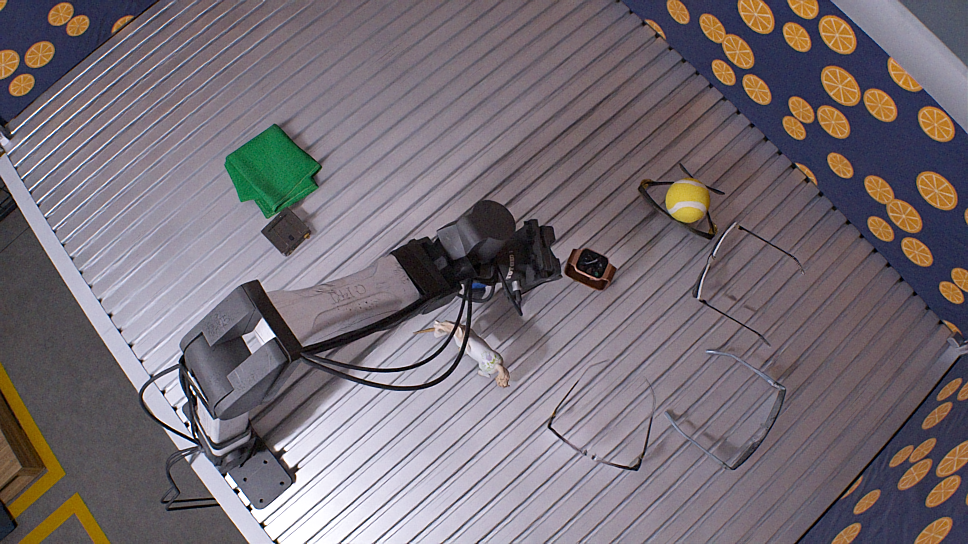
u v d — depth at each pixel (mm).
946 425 952
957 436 894
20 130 1241
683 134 1222
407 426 1100
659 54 1252
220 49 1260
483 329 1131
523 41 1255
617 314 1135
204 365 733
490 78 1237
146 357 1137
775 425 1089
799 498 1061
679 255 1157
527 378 1113
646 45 1265
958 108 161
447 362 1120
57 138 1223
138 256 1166
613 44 1254
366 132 1215
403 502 1069
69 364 1947
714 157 1211
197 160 1207
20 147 1231
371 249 1164
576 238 1165
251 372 712
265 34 1266
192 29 1272
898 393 1098
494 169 1197
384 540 1066
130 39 1271
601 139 1207
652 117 1217
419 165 1199
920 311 1130
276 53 1255
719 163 1195
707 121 1214
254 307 716
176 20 1279
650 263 1154
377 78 1240
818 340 1133
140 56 1261
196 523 1841
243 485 1065
